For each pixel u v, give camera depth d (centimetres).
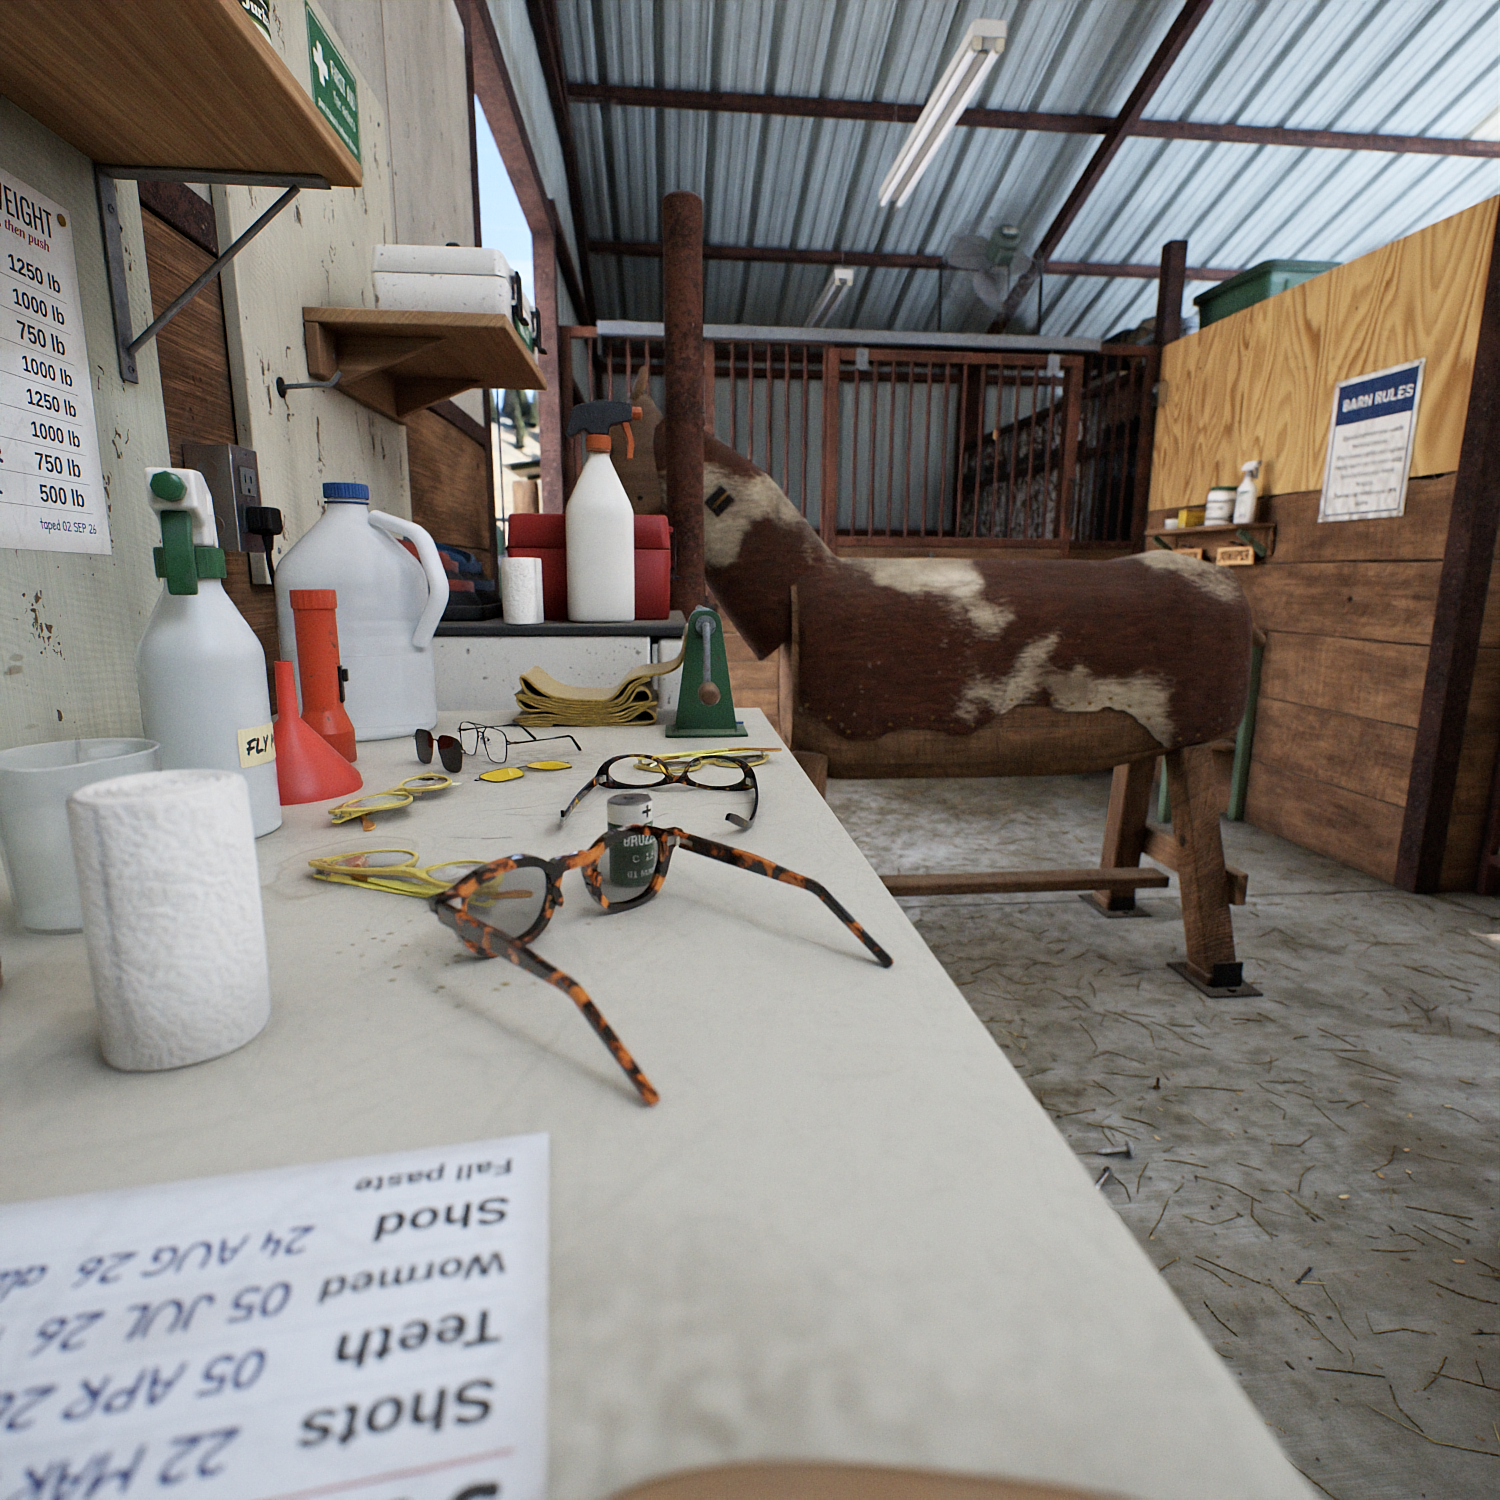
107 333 73.9
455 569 129.4
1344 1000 223.3
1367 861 318.4
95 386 72.2
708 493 216.2
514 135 305.6
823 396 434.7
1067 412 442.3
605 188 545.1
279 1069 30.8
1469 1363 120.2
